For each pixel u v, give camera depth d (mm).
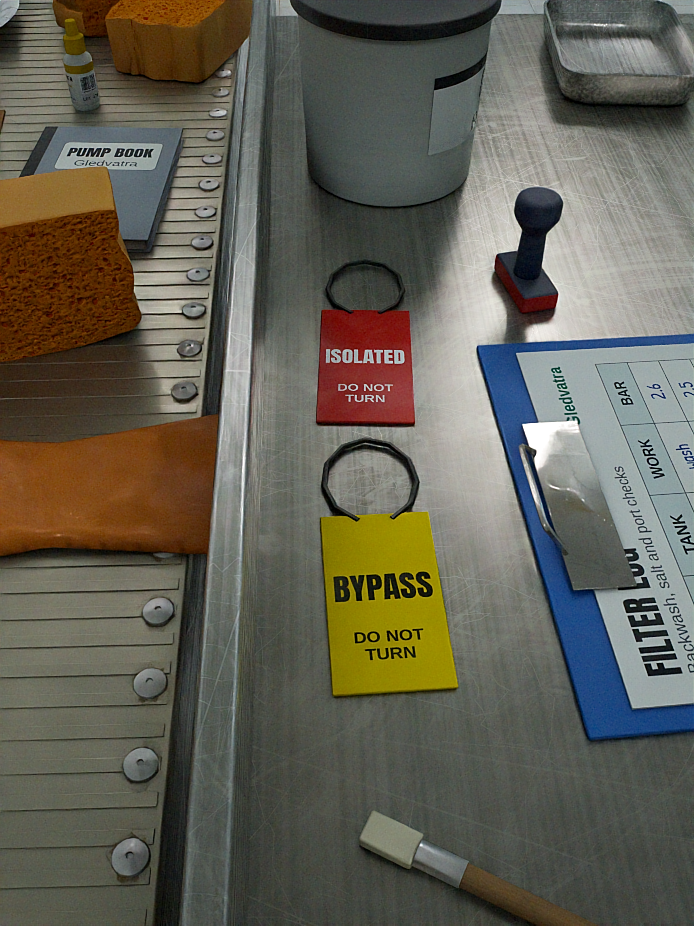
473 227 582
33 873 380
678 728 348
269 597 391
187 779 464
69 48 794
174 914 413
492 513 423
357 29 509
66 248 553
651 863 316
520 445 426
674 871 315
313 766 340
